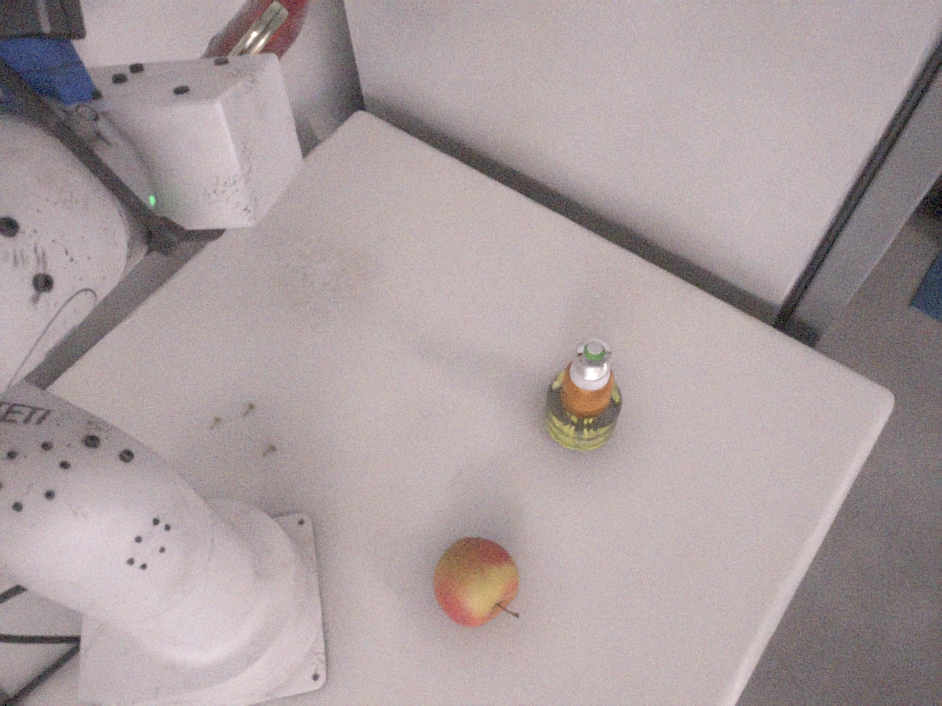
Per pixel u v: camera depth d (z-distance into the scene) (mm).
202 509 406
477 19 683
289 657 521
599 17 599
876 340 1638
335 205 756
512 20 658
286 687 533
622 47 607
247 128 307
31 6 262
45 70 277
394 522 595
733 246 693
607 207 763
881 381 1590
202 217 316
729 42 545
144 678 474
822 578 1398
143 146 300
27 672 551
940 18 449
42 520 313
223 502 528
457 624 555
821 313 686
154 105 290
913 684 1306
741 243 684
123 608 365
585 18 608
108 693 471
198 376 666
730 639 543
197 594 410
